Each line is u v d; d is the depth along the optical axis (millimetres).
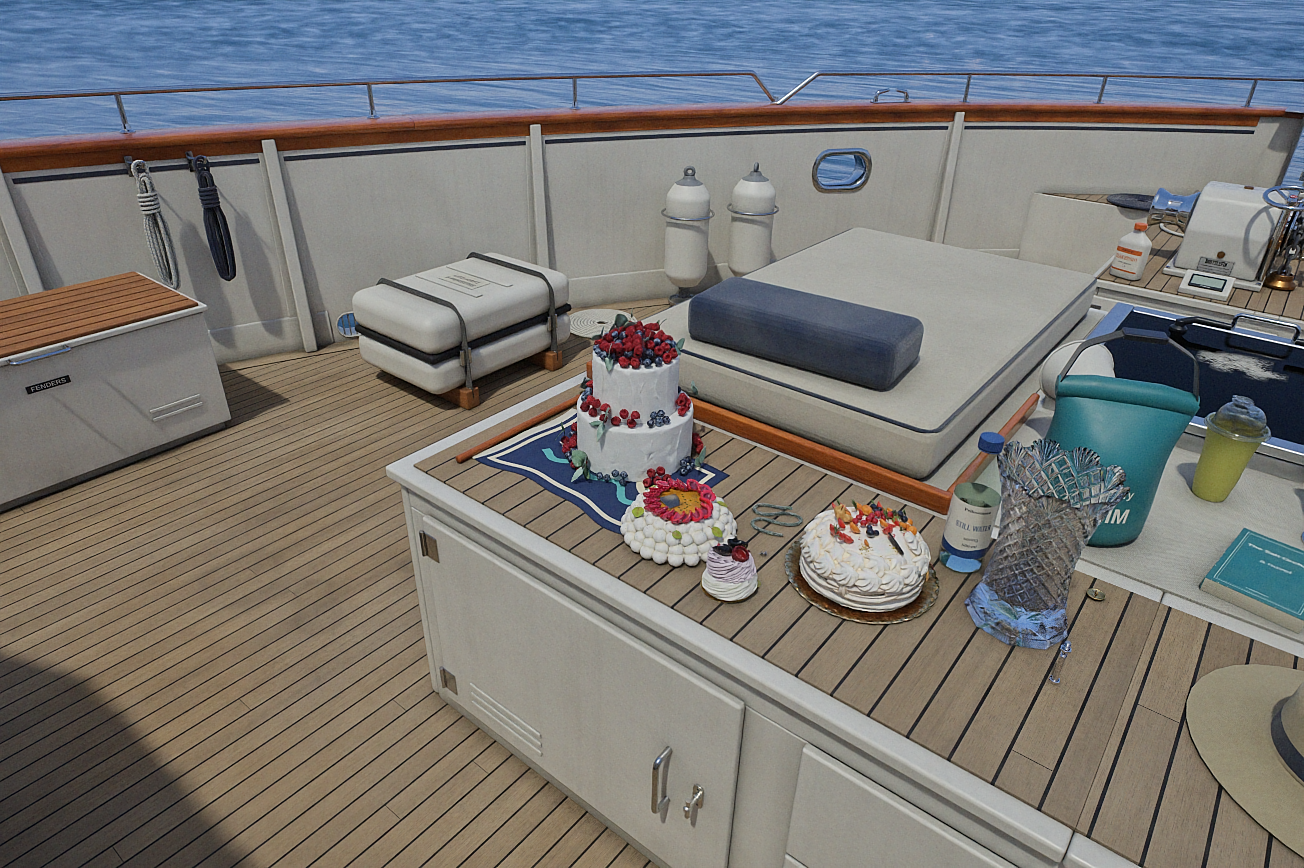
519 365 3326
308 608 2045
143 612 2021
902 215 4217
